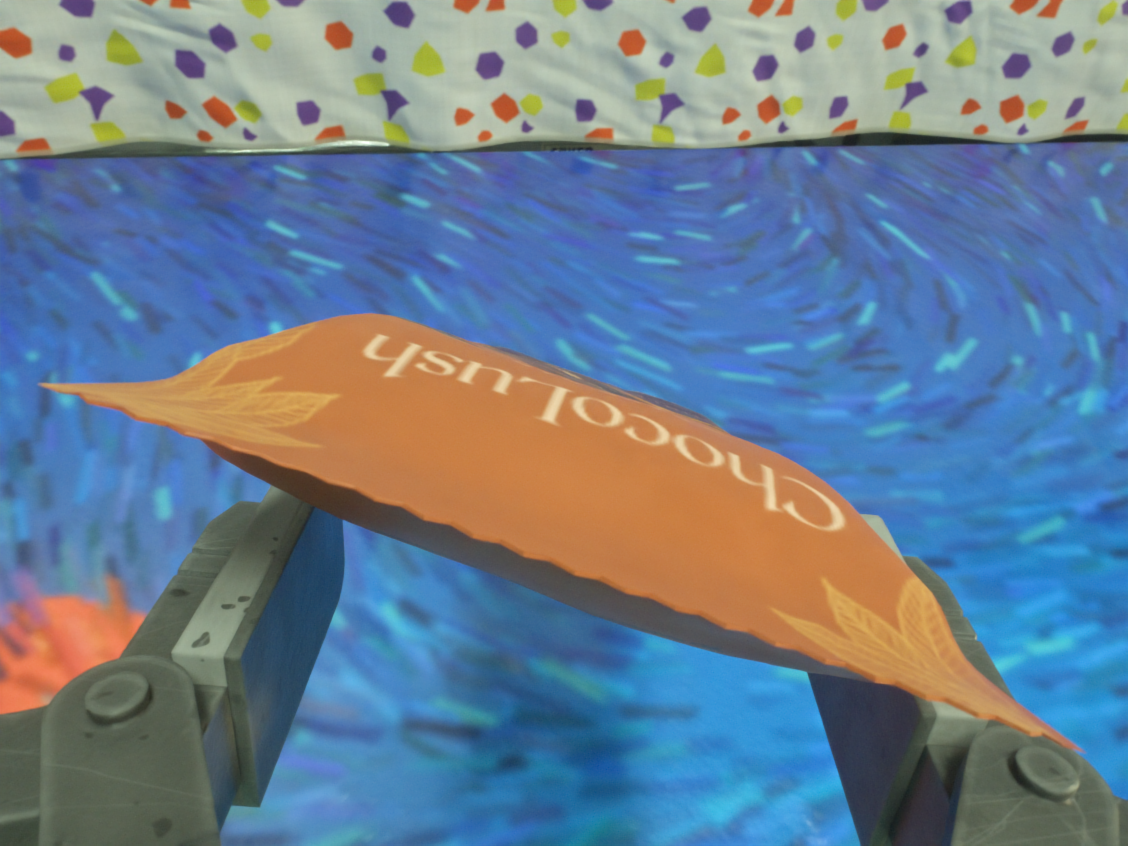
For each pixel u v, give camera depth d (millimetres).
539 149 817
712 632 82
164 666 78
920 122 588
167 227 472
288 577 95
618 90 532
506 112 537
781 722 305
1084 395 428
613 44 511
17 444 366
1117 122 606
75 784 67
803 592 73
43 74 478
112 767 69
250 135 522
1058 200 548
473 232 486
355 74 510
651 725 301
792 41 523
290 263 458
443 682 307
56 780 67
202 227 474
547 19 498
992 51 549
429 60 497
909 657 67
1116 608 346
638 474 78
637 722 302
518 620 325
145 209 481
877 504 374
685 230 500
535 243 483
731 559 73
